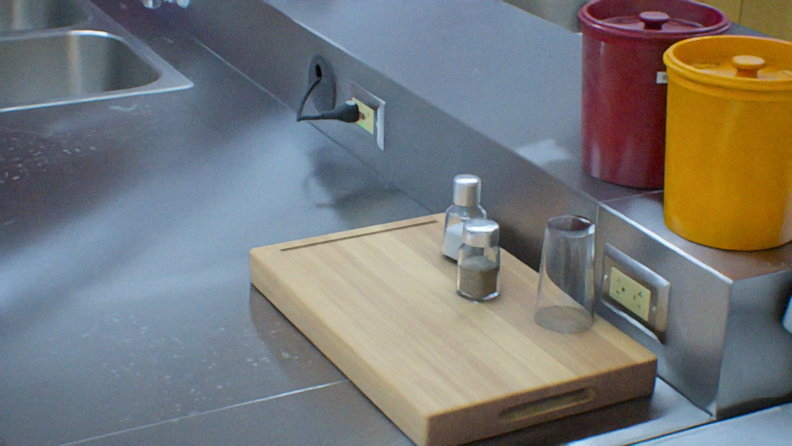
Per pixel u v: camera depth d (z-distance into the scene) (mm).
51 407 1441
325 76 2157
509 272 1653
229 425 1416
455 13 2295
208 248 1803
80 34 2688
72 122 2226
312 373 1515
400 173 1993
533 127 1798
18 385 1480
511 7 2337
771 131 1405
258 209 1922
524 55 2087
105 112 2273
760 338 1440
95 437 1391
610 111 1593
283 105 2324
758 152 1414
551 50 2114
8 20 3029
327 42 2141
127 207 1919
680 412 1458
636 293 1525
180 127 2216
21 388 1475
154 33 2694
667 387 1504
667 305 1490
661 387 1504
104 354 1544
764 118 1398
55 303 1654
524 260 1733
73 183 1994
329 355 1536
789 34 4605
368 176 2042
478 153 1791
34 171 2033
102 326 1604
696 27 1644
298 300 1588
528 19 2271
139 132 2191
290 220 1890
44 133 2178
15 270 1733
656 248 1492
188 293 1684
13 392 1467
